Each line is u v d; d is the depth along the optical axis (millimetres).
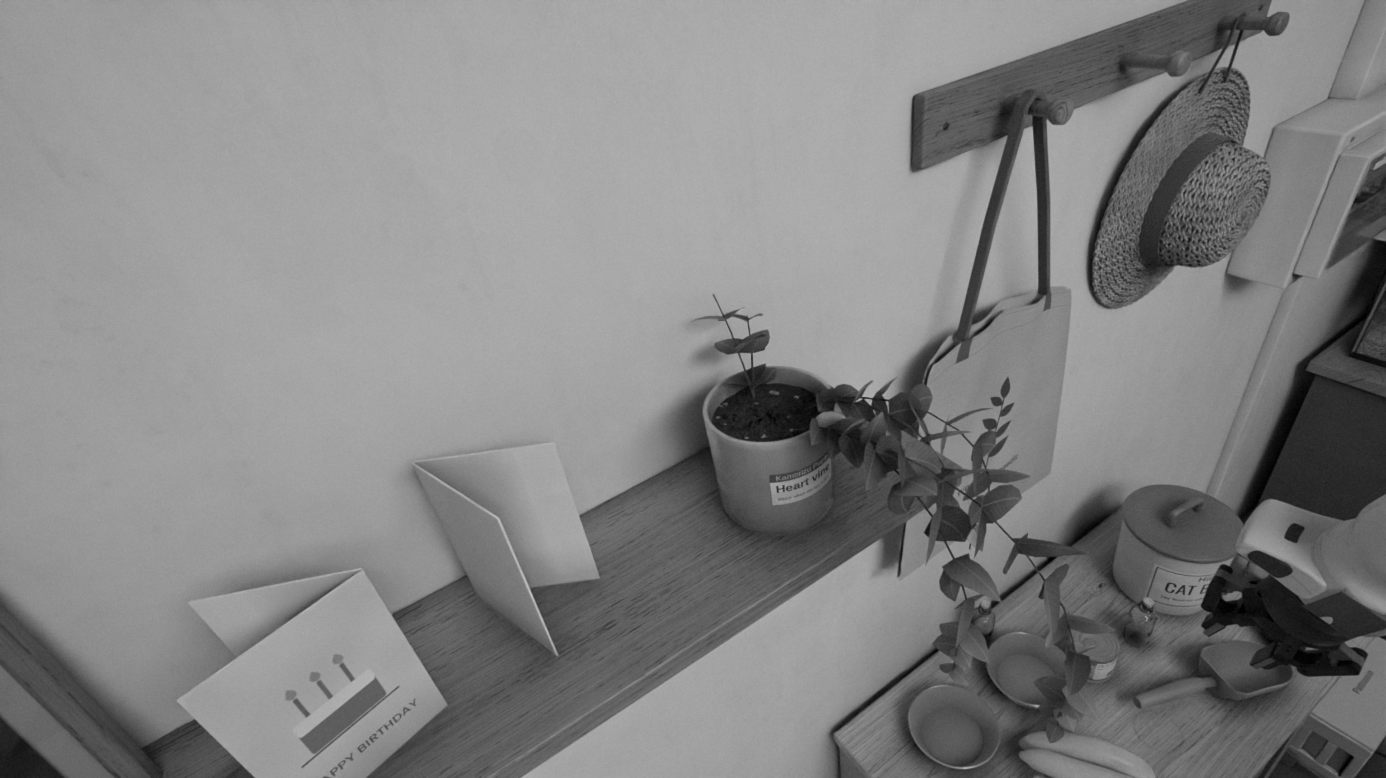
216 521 482
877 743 1118
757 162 603
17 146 353
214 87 384
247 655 389
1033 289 935
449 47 438
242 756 404
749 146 592
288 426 482
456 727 498
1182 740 1063
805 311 714
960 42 673
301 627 408
